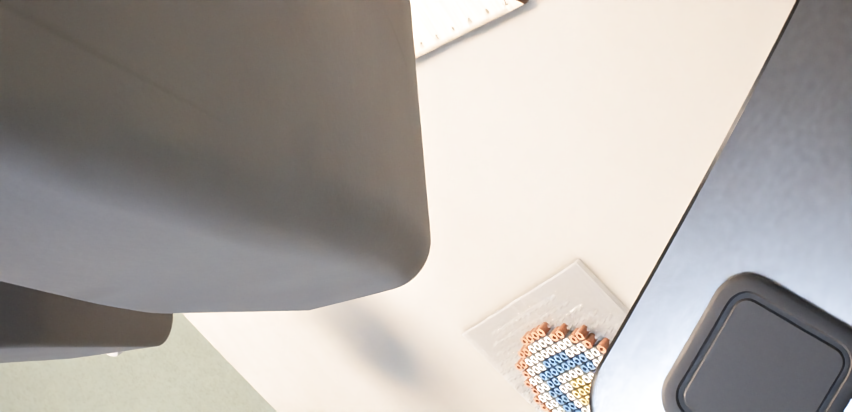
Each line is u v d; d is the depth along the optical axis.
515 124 0.372
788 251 0.118
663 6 0.297
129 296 0.068
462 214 0.428
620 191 0.359
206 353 1.836
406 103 0.087
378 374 0.577
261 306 0.088
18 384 1.656
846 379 0.112
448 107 0.390
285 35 0.060
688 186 0.336
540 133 0.366
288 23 0.060
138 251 0.054
